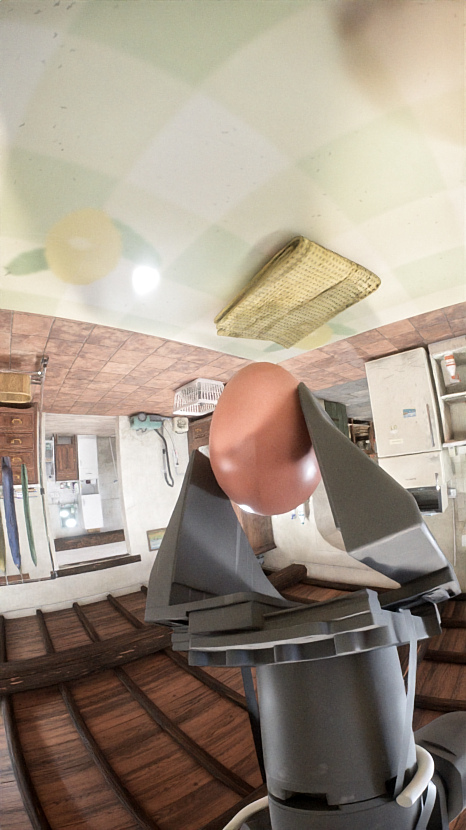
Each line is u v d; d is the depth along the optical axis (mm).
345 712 62
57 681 1199
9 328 1096
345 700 65
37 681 1078
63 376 1951
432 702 1101
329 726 59
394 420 2373
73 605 2577
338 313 181
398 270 147
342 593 3084
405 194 89
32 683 1041
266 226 109
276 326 194
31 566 2360
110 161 58
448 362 2172
